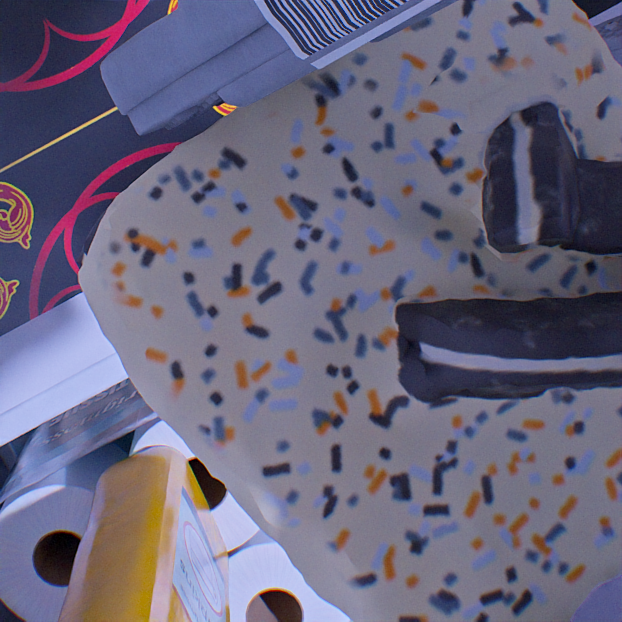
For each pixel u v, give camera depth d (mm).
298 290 135
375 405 137
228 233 133
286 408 133
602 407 142
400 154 139
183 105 123
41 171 378
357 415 136
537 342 128
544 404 140
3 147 377
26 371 385
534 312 132
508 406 139
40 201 379
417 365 135
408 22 126
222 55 114
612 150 146
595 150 146
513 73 141
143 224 132
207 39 114
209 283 132
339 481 134
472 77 140
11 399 386
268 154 136
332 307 136
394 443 137
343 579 136
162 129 378
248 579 782
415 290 139
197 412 132
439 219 140
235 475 134
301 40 104
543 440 141
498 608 137
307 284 135
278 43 107
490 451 139
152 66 124
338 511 134
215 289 133
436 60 141
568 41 146
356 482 135
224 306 133
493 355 130
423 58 141
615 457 142
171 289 131
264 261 135
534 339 128
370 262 137
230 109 378
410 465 137
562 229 132
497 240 132
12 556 778
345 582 136
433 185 139
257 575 782
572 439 142
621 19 325
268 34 108
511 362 130
